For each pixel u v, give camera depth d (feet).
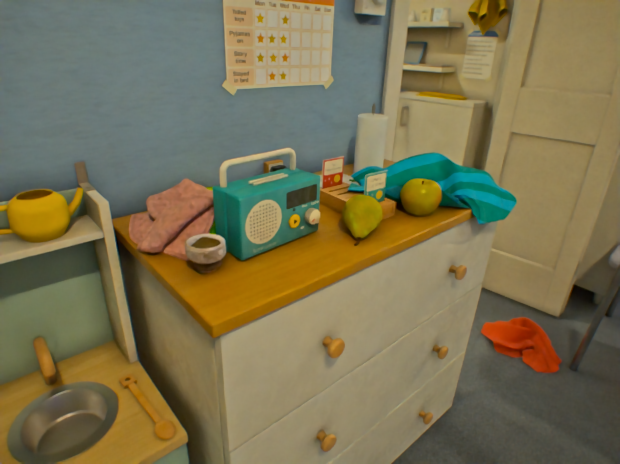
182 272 1.925
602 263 5.963
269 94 2.985
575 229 5.389
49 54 2.040
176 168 2.703
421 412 3.495
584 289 6.637
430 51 6.843
